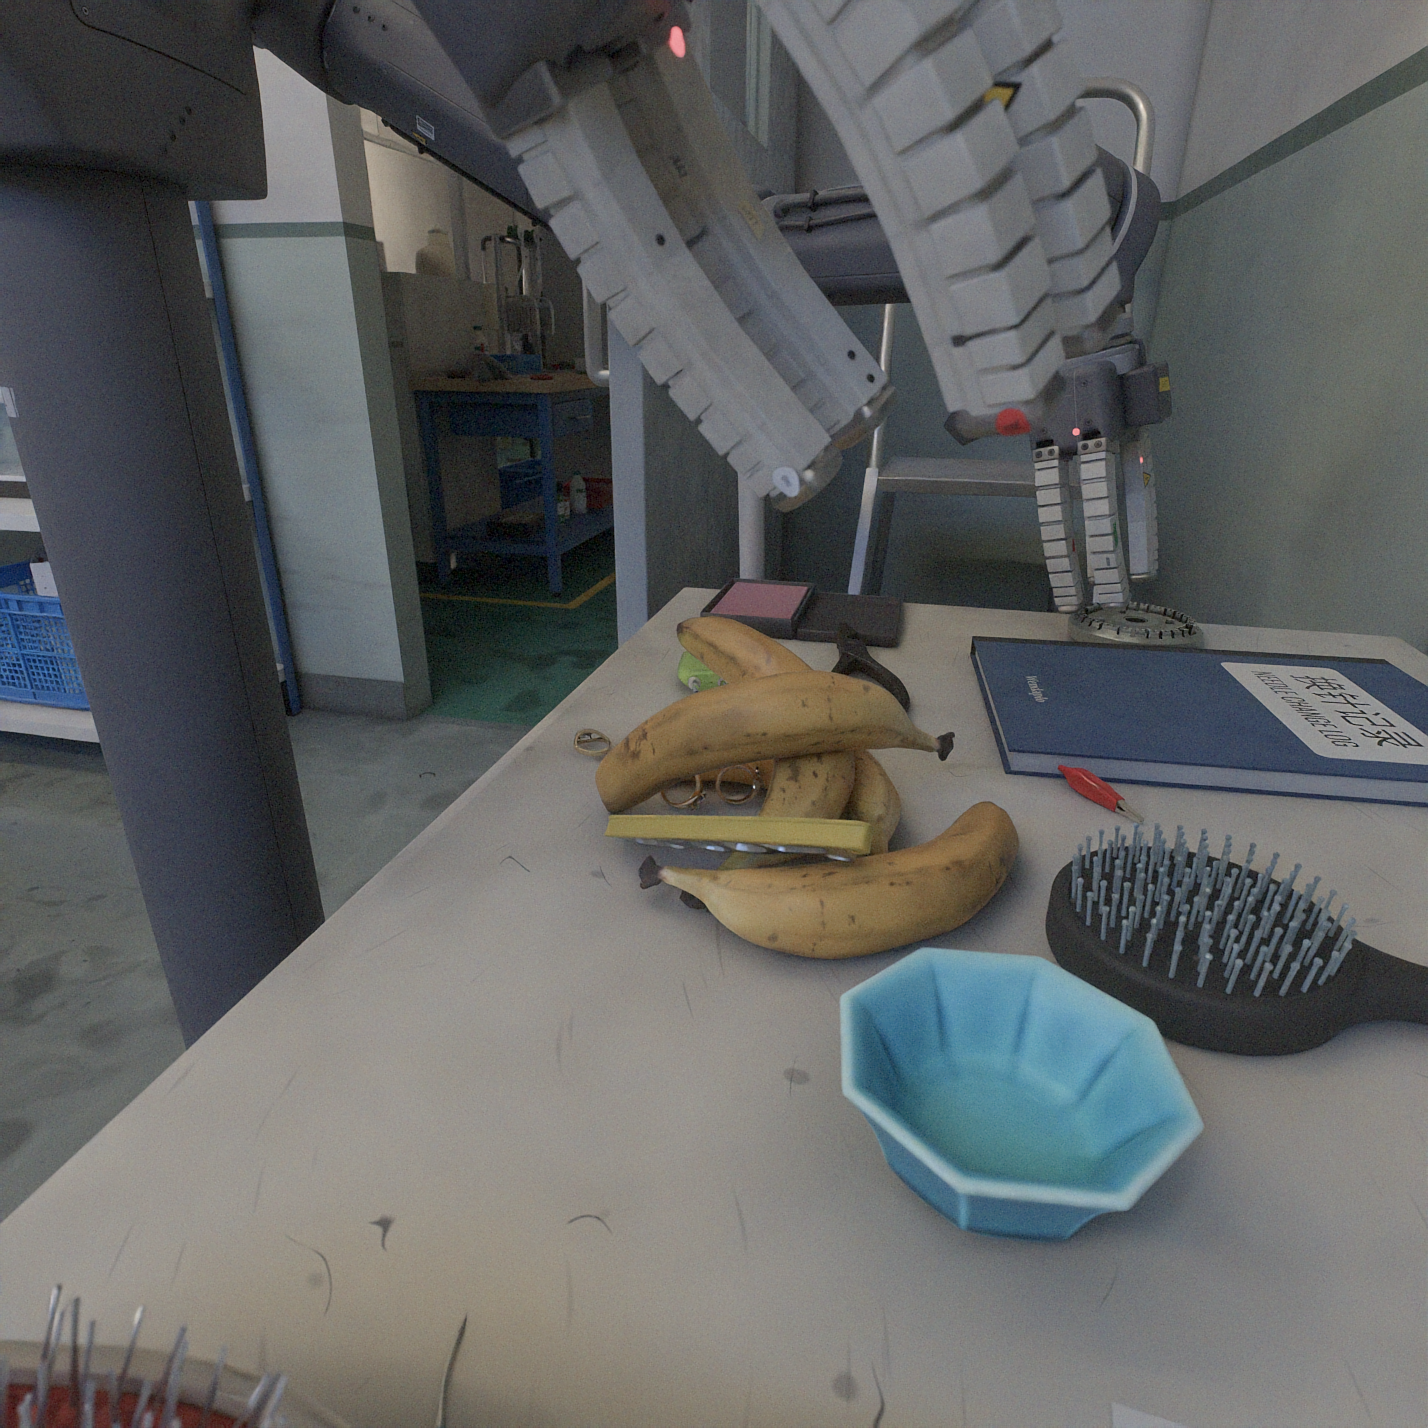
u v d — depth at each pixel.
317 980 0.304
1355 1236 0.219
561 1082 0.263
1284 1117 0.253
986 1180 0.193
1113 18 1.535
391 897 0.349
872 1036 0.240
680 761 0.356
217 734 0.767
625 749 0.373
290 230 2.011
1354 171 0.880
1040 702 0.506
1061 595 0.625
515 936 0.327
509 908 0.343
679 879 0.334
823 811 0.353
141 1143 0.242
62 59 0.534
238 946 0.837
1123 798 0.416
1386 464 0.760
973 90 0.148
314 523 2.278
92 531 0.680
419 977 0.306
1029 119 0.165
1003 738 0.485
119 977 1.451
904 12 0.138
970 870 0.321
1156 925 0.284
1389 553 0.741
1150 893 0.301
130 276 0.637
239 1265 0.210
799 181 1.738
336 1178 0.232
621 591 1.067
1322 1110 0.255
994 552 1.910
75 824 1.904
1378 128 0.838
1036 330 0.168
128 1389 0.149
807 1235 0.219
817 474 0.223
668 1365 0.191
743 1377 0.188
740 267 0.227
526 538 3.604
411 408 3.497
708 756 0.350
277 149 1.951
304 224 1.998
